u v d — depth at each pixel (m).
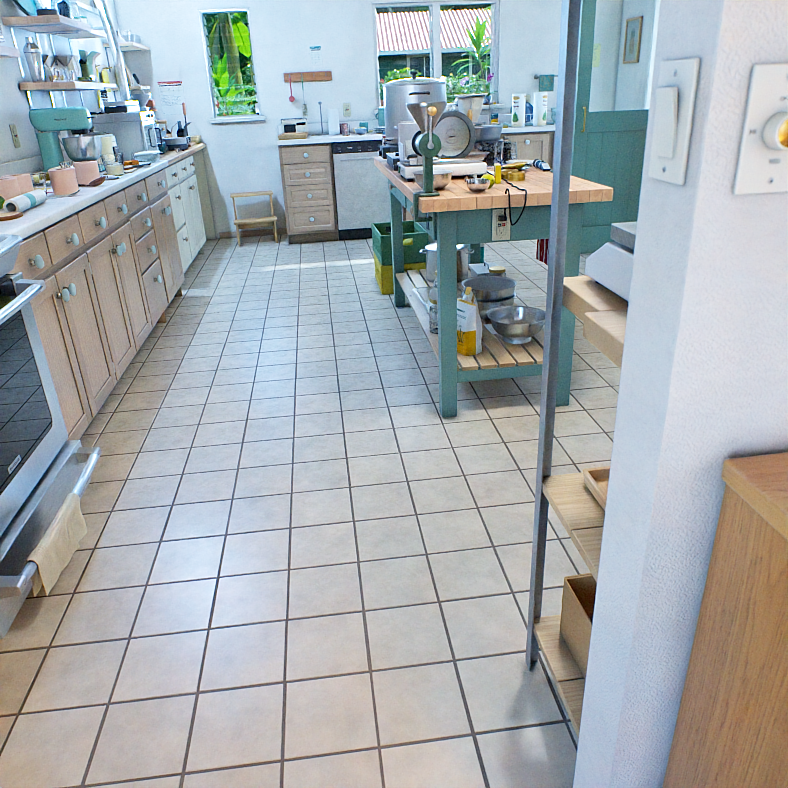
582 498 1.257
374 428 2.675
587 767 1.090
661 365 0.729
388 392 2.988
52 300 2.330
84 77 4.376
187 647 1.642
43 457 2.014
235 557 1.959
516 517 2.080
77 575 1.913
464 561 1.898
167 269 4.116
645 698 0.923
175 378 3.252
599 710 1.012
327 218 5.958
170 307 4.390
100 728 1.436
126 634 1.691
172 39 5.750
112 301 2.994
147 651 1.635
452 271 2.479
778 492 0.679
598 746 1.030
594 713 1.036
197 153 6.125
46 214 2.287
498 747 1.354
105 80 5.071
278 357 3.451
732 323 0.691
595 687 1.021
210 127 6.083
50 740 1.411
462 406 2.823
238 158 6.224
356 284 4.702
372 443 2.561
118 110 4.247
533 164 3.013
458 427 2.650
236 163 6.240
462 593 1.777
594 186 2.410
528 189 2.401
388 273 4.363
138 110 4.540
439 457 2.441
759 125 0.602
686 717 0.902
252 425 2.747
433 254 3.757
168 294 4.050
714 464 0.765
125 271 3.233
